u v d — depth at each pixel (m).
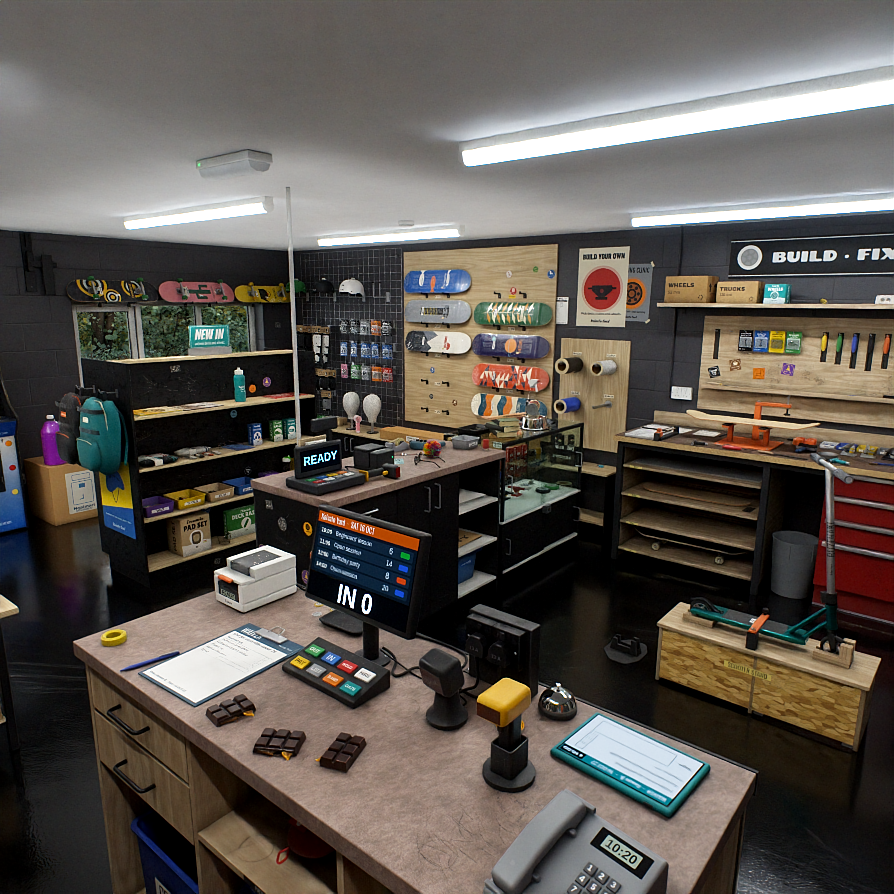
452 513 3.755
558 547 4.941
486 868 1.063
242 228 5.190
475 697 1.513
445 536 3.735
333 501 3.022
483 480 4.169
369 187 3.277
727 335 4.719
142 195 3.577
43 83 1.728
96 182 3.188
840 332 4.285
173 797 1.571
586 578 4.501
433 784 1.247
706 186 3.185
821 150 2.423
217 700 1.504
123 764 1.705
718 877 1.199
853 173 2.845
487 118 2.030
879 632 3.787
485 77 1.659
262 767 1.289
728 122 1.796
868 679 2.756
